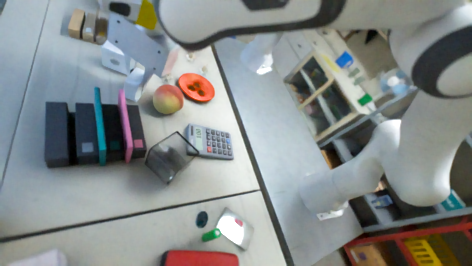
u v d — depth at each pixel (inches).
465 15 10.09
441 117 14.36
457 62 9.61
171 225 16.10
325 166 35.93
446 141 15.30
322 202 26.33
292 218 25.38
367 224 78.24
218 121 25.40
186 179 18.91
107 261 13.00
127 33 15.54
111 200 14.92
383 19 10.70
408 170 17.65
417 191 17.15
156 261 14.33
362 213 79.81
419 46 11.20
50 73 17.69
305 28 10.26
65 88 17.66
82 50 20.68
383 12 10.31
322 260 65.26
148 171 17.48
